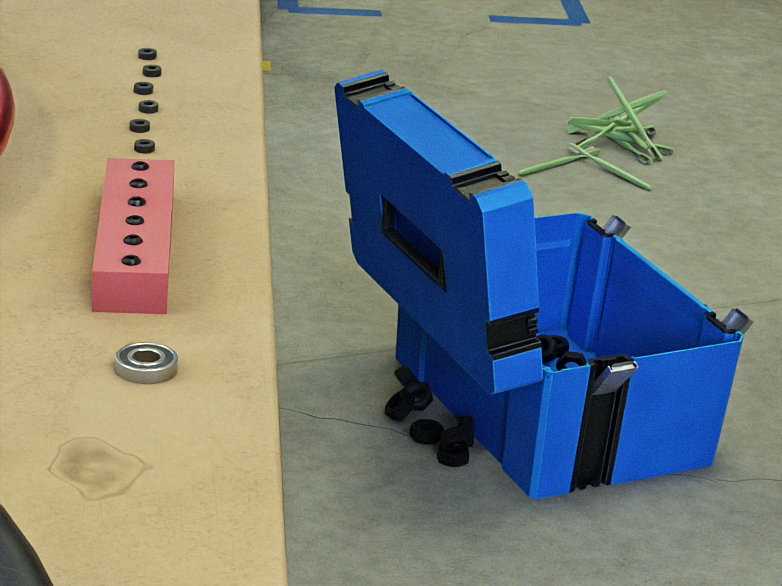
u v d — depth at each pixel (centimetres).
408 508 239.4
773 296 298.4
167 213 105.4
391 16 400.4
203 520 83.9
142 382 93.8
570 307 281.2
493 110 358.0
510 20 402.9
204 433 90.2
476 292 227.7
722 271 304.9
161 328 98.9
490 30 397.1
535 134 349.2
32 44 133.6
